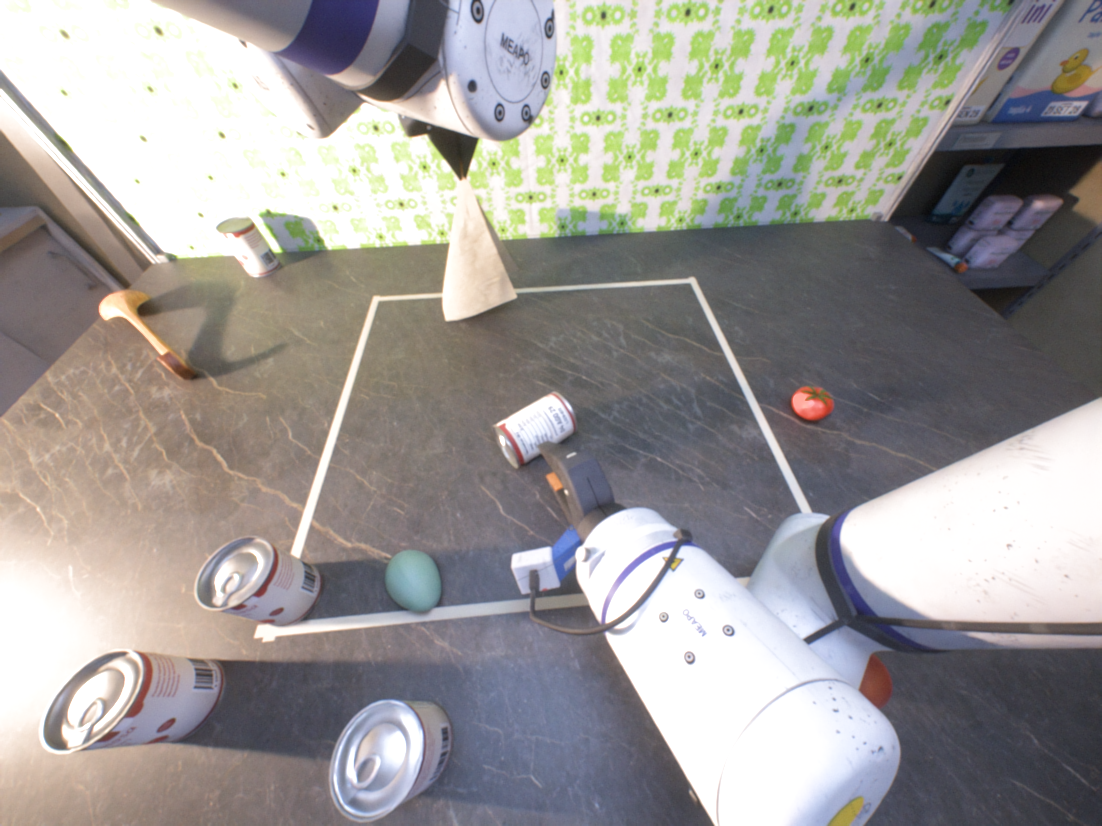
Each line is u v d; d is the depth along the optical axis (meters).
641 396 0.683
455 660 0.448
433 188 0.898
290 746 0.404
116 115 0.748
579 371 0.722
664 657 0.224
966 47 0.773
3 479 0.601
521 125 0.269
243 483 0.591
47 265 1.401
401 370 0.730
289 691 0.433
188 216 0.902
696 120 0.834
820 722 0.172
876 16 0.725
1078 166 1.312
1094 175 1.275
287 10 0.168
